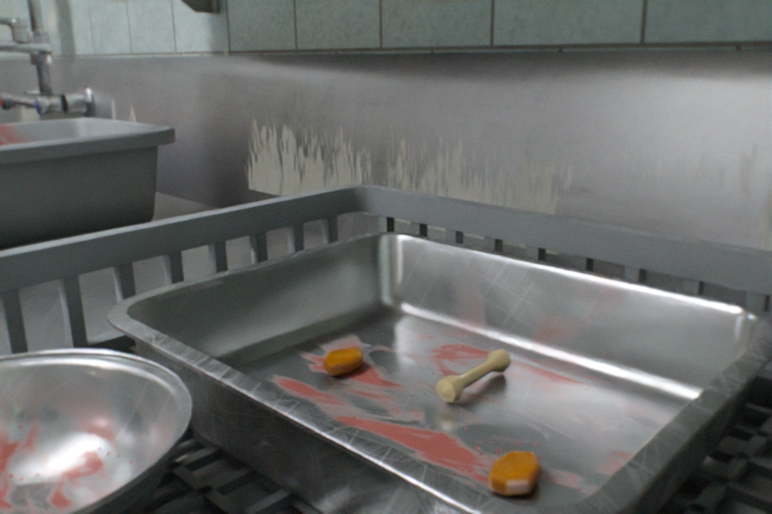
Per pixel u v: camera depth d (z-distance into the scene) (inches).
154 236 21.23
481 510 9.25
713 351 16.53
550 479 14.05
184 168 44.20
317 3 34.12
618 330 18.12
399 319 22.53
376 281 23.19
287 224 24.75
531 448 15.15
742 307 16.21
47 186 33.37
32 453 14.64
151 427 14.17
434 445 15.35
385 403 17.21
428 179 29.65
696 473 14.50
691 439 10.97
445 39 29.02
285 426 12.98
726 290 21.70
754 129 20.20
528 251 22.01
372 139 31.58
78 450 14.69
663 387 17.36
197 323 18.60
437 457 14.89
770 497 13.67
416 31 30.04
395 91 29.99
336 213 26.29
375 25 31.67
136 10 46.99
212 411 14.93
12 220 32.74
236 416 14.22
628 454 14.84
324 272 21.58
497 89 26.26
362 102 31.56
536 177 25.82
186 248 22.08
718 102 20.76
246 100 37.93
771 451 16.01
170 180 45.83
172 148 44.79
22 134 41.29
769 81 19.94
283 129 36.11
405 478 10.06
